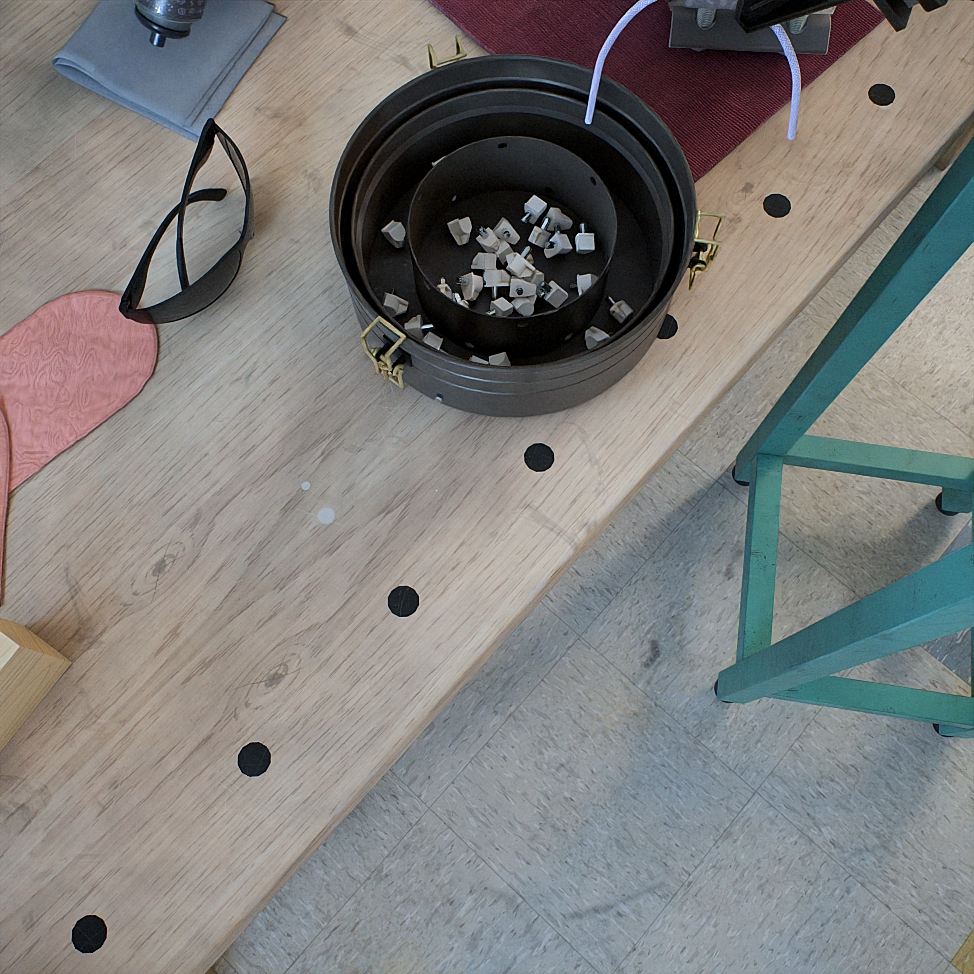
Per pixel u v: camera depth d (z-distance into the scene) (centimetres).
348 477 57.2
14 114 65.2
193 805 51.6
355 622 54.6
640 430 58.0
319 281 61.2
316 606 54.9
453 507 56.6
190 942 49.6
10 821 51.4
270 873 50.6
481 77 58.6
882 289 84.0
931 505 135.7
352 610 54.8
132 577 55.4
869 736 126.2
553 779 124.7
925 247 76.8
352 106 65.2
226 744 52.6
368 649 54.1
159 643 54.3
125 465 57.5
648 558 133.6
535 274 59.1
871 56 66.3
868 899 120.2
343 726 52.8
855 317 90.5
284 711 53.1
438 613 54.7
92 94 65.6
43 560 55.8
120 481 57.2
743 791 124.2
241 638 54.3
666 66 65.7
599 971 117.9
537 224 62.3
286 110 65.2
